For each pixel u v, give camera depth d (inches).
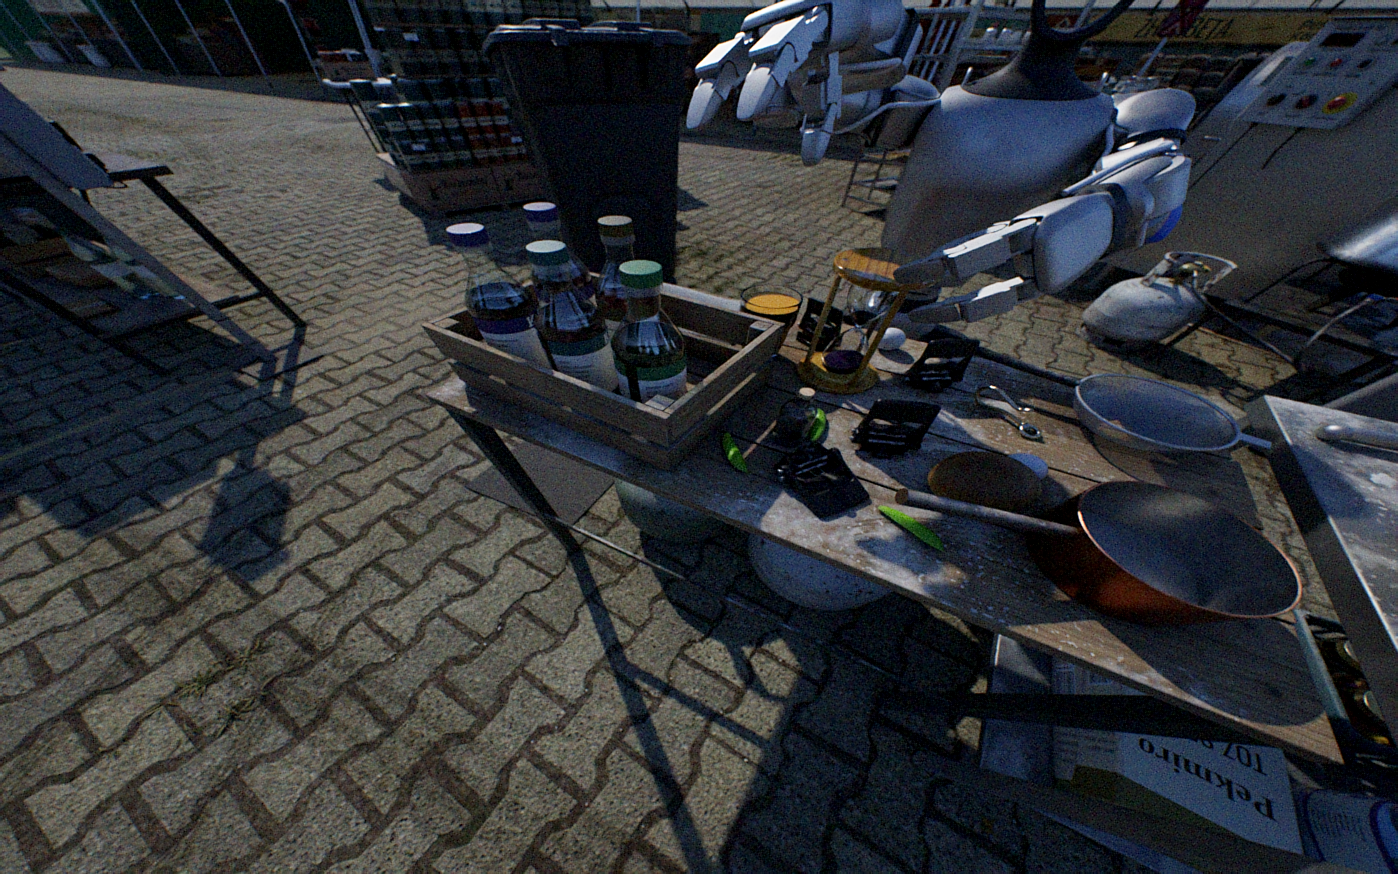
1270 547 13.05
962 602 14.18
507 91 62.25
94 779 31.20
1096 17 255.54
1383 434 18.37
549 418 20.02
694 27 281.37
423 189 117.39
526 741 33.40
